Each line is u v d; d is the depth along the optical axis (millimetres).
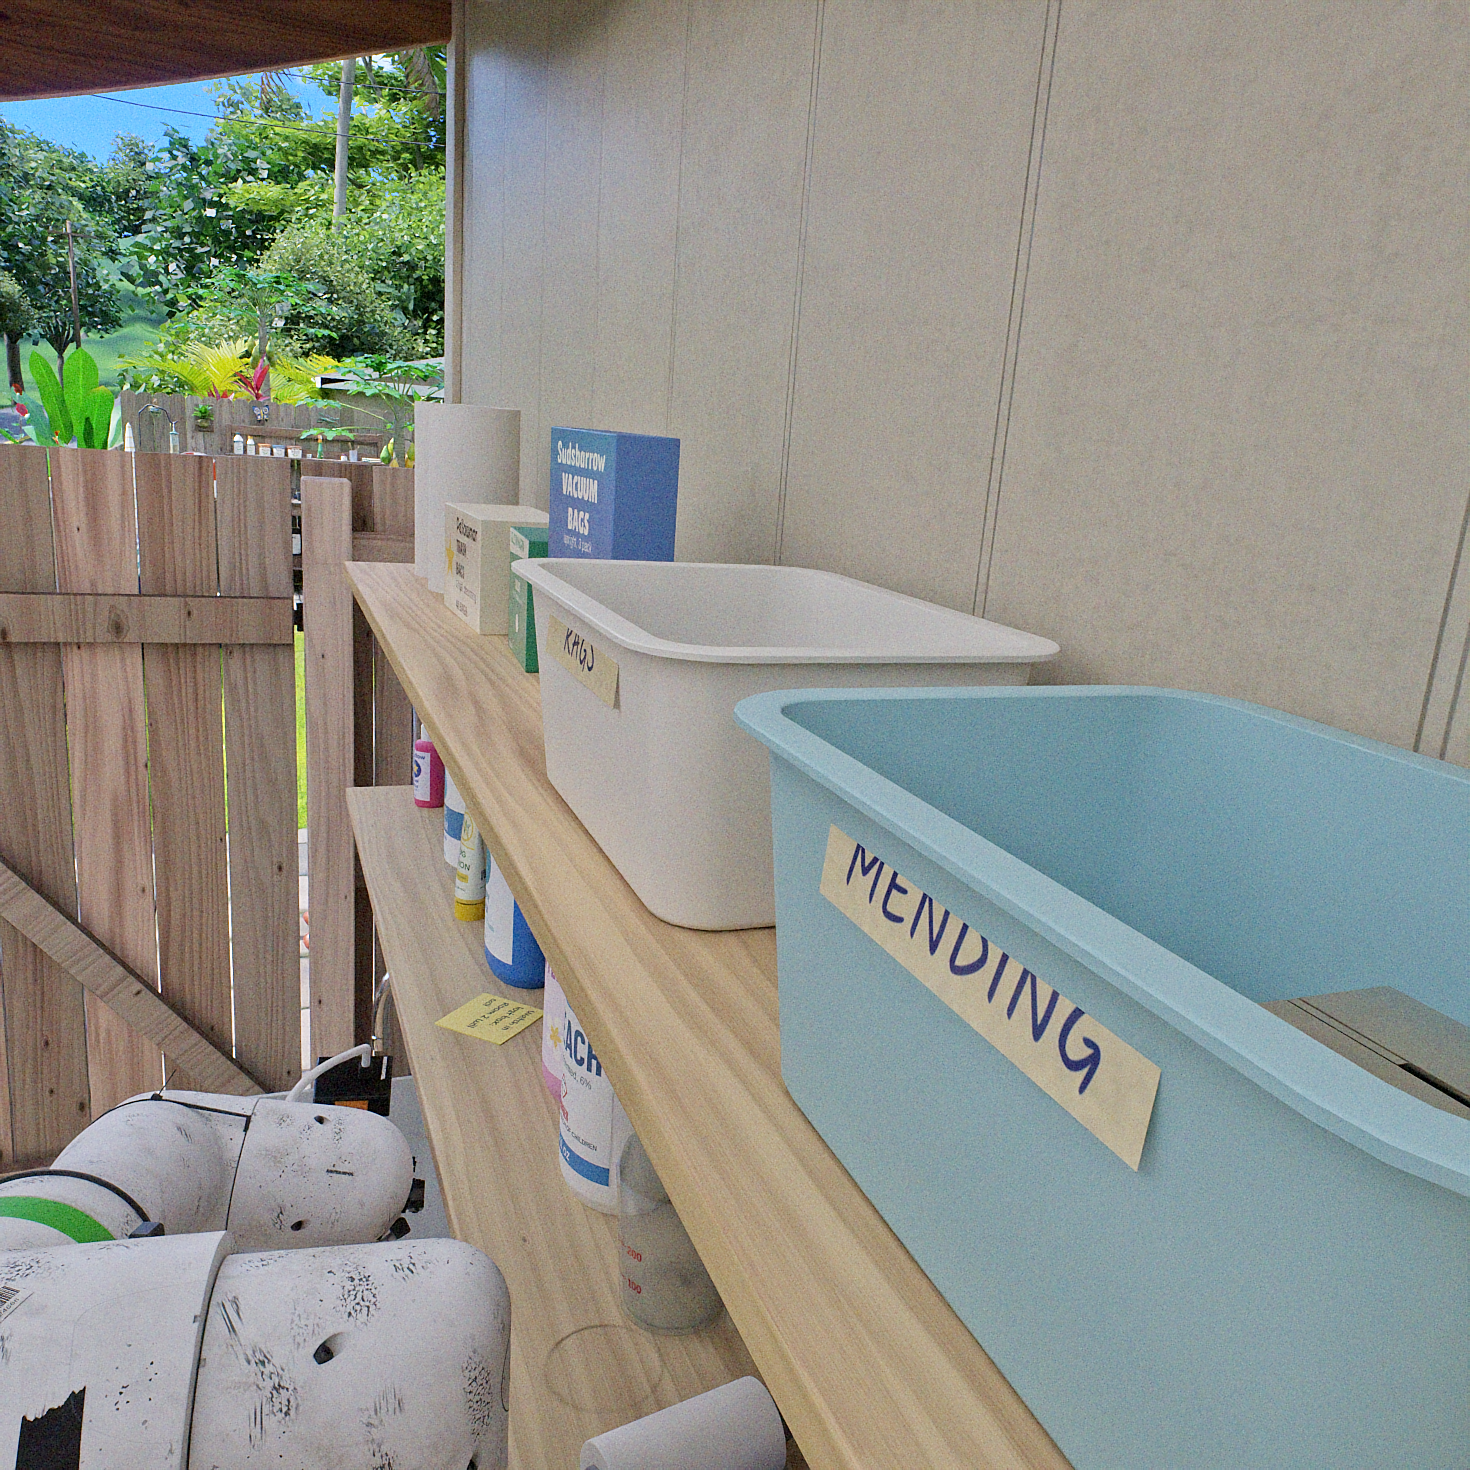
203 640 2426
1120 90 594
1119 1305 261
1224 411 536
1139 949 237
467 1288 523
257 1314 499
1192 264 552
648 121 1275
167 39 2141
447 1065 1096
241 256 42530
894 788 333
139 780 2484
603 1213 910
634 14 1309
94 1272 497
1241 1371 227
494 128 2033
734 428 1073
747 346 1041
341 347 29264
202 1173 826
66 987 2535
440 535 1524
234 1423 477
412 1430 493
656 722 545
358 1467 488
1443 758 442
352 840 2547
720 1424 664
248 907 2629
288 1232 889
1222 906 481
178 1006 2629
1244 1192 221
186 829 2542
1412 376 450
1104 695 488
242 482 2414
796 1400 316
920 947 321
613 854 639
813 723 440
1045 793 485
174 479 2369
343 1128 916
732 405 1076
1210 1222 230
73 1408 460
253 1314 498
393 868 1545
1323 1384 209
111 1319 480
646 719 553
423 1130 1997
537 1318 801
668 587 817
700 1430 659
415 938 1349
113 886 2518
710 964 543
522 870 638
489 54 2055
